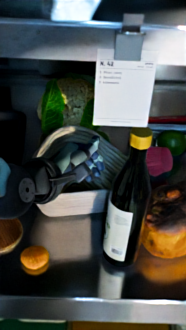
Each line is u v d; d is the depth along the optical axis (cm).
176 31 48.5
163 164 93.1
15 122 110.2
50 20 48.1
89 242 82.4
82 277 76.4
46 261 77.4
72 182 94.3
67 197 79.3
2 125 109.3
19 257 79.1
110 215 71.5
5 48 50.0
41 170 55.4
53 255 79.8
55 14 49.2
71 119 99.2
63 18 48.5
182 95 124.5
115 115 56.2
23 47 49.9
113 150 88.6
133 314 76.1
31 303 74.0
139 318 77.0
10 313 76.2
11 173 51.2
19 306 74.6
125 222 69.9
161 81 127.2
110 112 55.9
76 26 48.2
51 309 75.2
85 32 48.6
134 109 55.5
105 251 77.7
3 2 51.3
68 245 81.7
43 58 50.8
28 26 48.2
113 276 76.9
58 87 100.7
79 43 49.5
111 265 78.6
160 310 75.2
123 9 51.2
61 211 84.0
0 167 49.8
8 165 52.5
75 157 63.0
